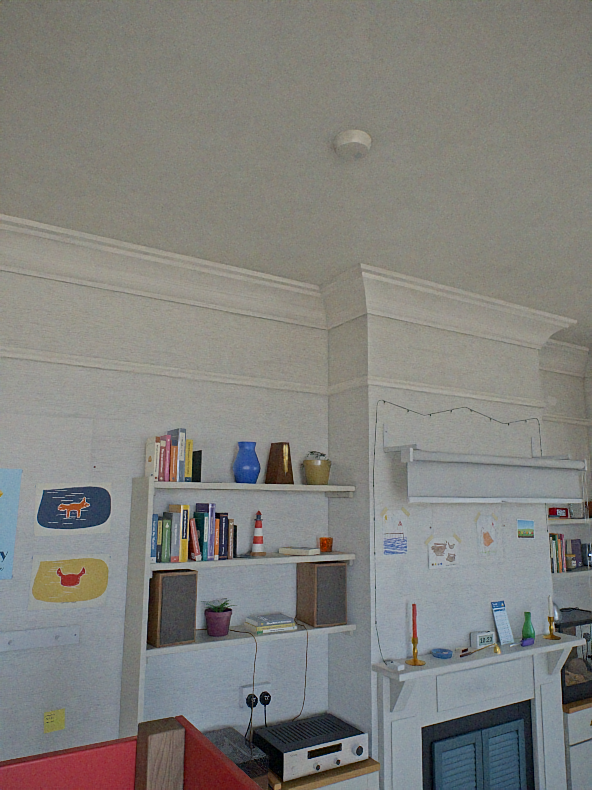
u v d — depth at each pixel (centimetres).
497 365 332.7
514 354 341.9
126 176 197.5
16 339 236.2
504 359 336.6
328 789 235.5
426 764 266.6
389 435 284.4
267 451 288.2
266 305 295.2
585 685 331.1
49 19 131.9
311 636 286.2
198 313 279.5
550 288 298.5
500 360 334.7
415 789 257.0
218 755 59.4
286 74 149.0
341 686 277.5
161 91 155.6
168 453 239.7
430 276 284.2
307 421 302.7
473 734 280.9
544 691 307.8
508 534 317.8
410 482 256.8
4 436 228.9
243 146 180.0
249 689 261.8
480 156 183.9
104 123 169.2
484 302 313.6
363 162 188.0
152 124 169.6
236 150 182.1
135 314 263.4
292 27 133.9
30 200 214.0
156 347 266.3
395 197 209.8
